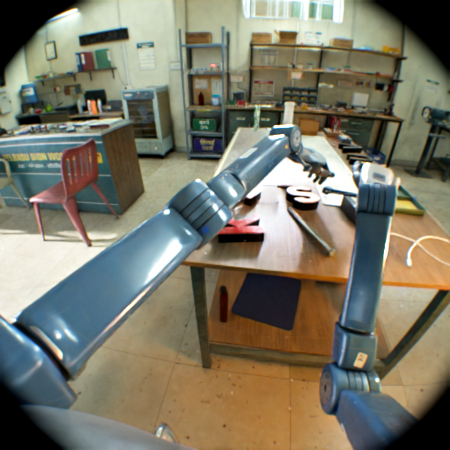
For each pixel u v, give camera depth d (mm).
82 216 2450
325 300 1299
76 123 2450
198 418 998
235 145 1753
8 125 3727
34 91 3848
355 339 478
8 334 197
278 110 3162
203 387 1116
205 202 436
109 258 298
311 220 893
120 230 2234
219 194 505
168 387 1112
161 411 1018
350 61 3165
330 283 1404
